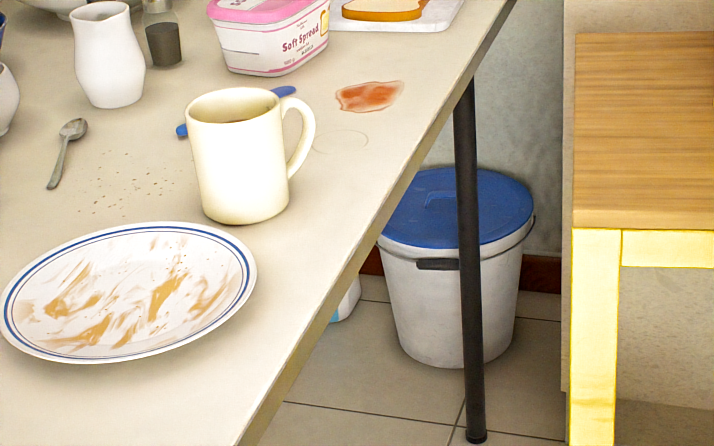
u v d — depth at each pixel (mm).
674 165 914
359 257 916
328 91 1194
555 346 2021
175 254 902
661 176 899
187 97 1214
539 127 2024
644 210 854
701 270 1499
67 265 894
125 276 884
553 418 1849
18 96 1158
